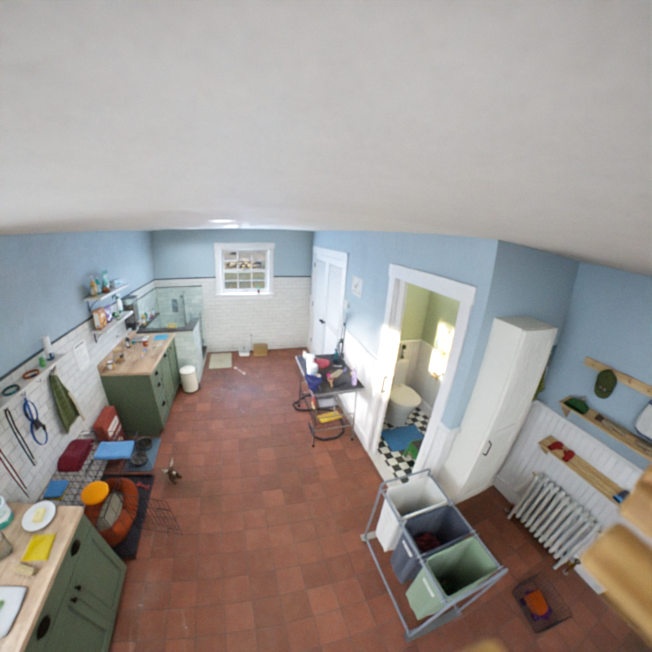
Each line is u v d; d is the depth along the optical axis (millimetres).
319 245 4547
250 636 1091
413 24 67
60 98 94
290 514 2076
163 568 1409
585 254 891
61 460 1420
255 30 75
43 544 756
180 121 161
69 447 1568
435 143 191
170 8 57
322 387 2785
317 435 3150
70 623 651
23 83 72
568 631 924
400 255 2184
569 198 242
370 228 2084
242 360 4907
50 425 1472
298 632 1148
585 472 1352
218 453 2694
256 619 1201
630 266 851
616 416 1284
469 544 1184
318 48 89
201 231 4328
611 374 1277
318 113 160
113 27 59
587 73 63
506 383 1315
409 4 58
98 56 72
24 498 1049
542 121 112
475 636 1049
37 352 1421
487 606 1223
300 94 133
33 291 1394
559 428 1728
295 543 1807
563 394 1723
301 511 2117
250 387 4063
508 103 106
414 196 460
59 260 1694
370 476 2556
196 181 396
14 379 1173
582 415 1398
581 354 1586
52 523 871
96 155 201
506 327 1318
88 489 1329
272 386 4148
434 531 1487
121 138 173
